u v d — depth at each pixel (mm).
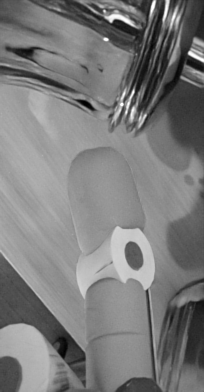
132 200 117
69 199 122
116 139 217
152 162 216
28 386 61
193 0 124
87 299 110
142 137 211
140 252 114
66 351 1715
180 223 230
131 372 98
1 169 261
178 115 197
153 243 245
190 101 191
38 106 225
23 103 228
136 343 102
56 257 285
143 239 117
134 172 224
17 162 253
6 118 238
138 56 123
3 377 63
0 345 67
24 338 66
